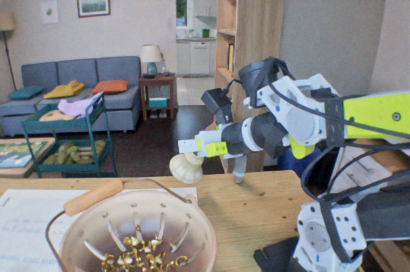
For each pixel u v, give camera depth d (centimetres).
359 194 27.9
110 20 290.4
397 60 155.8
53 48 296.3
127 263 37.1
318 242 27.4
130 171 204.8
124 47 308.8
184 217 42.8
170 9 292.9
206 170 208.5
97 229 40.1
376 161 120.8
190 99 395.7
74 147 149.4
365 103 19.8
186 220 42.6
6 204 50.2
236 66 151.3
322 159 179.9
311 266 29.4
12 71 301.1
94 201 40.1
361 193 27.6
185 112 339.1
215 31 511.4
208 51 523.1
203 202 55.2
